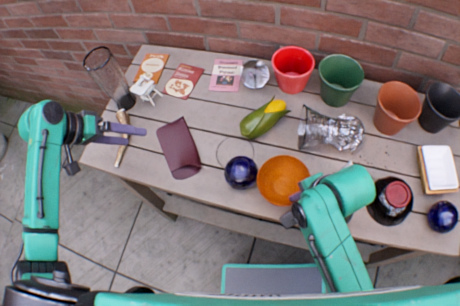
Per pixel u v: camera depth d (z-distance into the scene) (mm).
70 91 1573
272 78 850
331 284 364
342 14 666
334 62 752
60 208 1566
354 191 394
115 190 1576
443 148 638
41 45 1202
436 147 640
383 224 620
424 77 734
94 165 796
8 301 164
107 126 582
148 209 1506
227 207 701
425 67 700
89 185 1610
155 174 760
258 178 669
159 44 989
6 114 1981
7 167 1751
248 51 899
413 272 1180
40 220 404
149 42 993
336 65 760
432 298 119
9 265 1430
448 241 577
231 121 802
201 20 836
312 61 742
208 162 757
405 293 166
